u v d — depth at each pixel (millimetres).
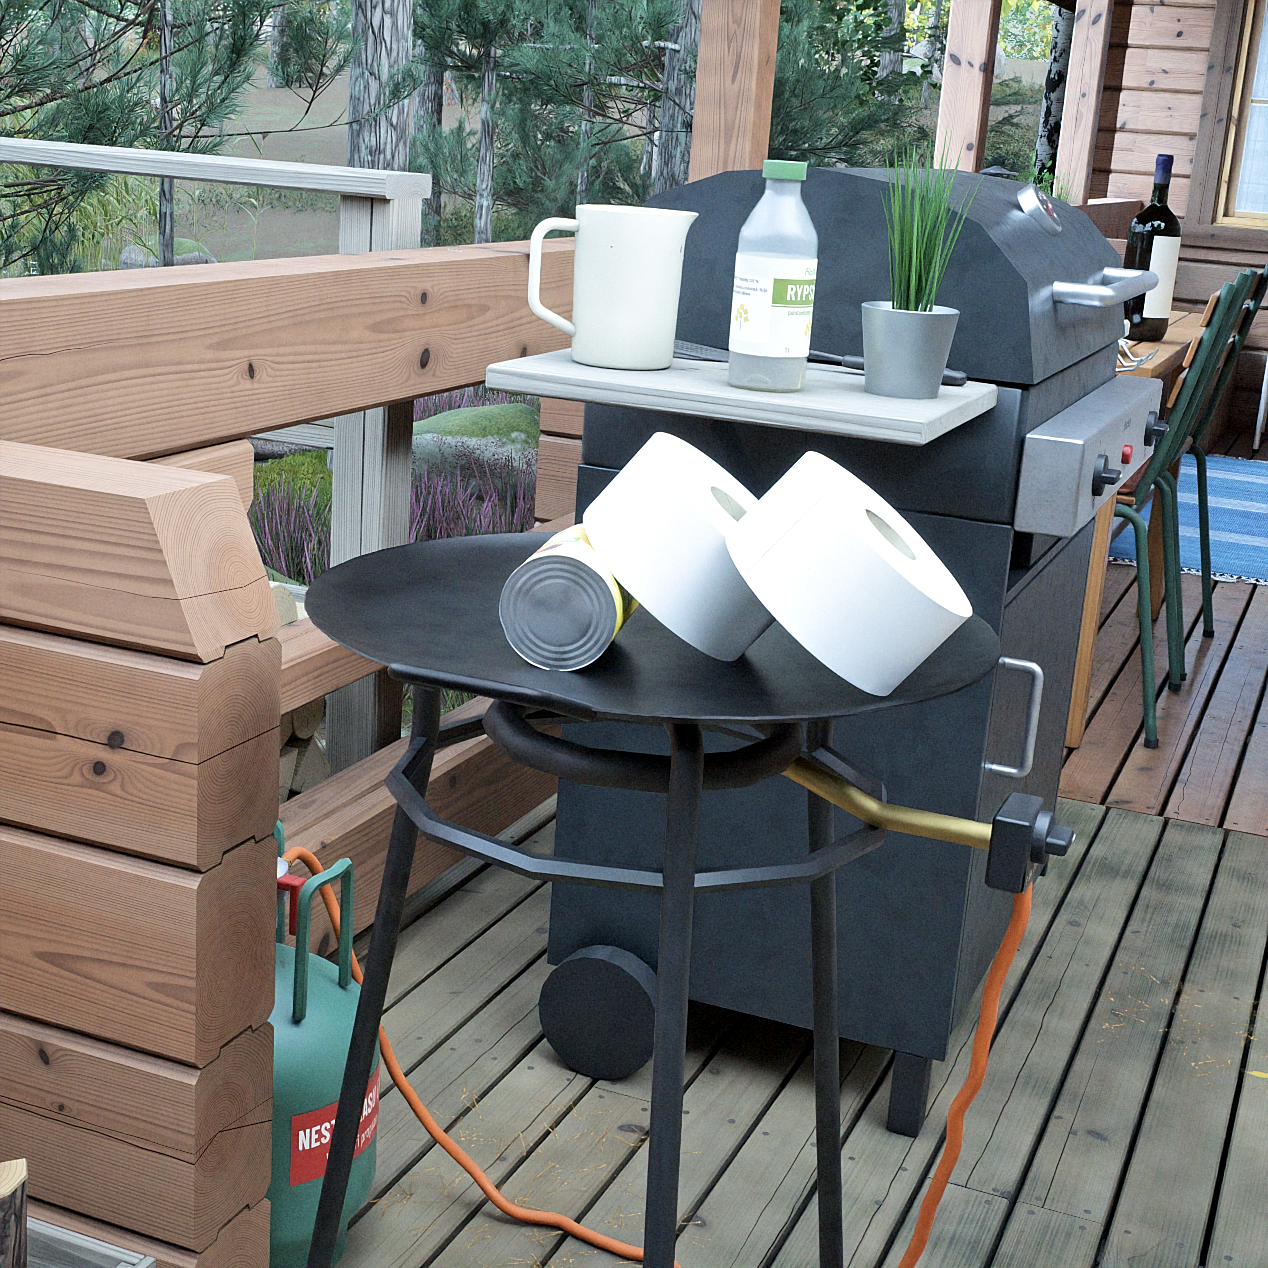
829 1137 1529
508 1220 1880
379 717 2567
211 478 1440
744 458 1817
